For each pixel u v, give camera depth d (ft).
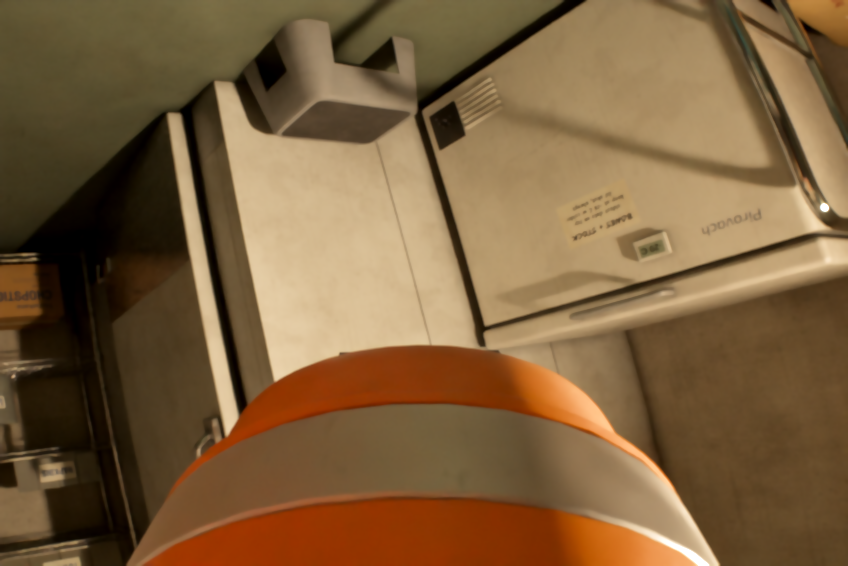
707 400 6.376
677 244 4.244
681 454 6.638
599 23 4.520
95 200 7.459
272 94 4.967
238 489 0.218
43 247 8.785
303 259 5.209
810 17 4.035
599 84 4.602
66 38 4.273
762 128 3.664
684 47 4.007
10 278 7.900
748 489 6.005
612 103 4.535
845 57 4.920
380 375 0.370
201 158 5.554
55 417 8.710
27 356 8.752
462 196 5.894
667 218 4.287
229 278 5.261
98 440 8.921
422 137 6.344
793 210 3.571
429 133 6.179
